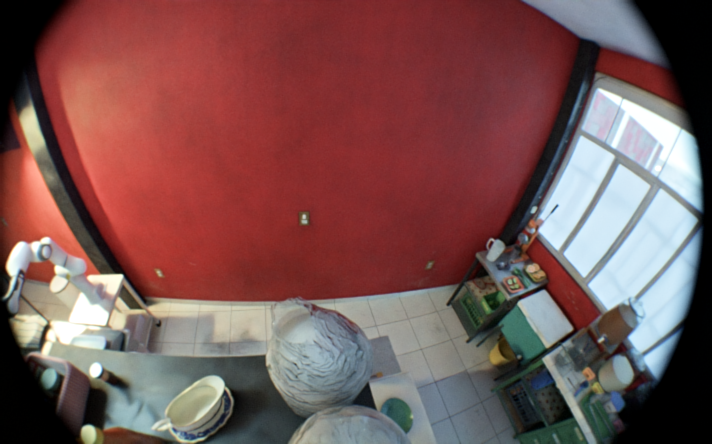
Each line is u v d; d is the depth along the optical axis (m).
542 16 0.967
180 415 0.408
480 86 1.253
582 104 1.257
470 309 2.268
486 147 1.526
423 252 2.091
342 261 1.987
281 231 1.697
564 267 1.588
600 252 1.266
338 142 1.367
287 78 1.106
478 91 1.272
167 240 1.579
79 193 1.176
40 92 0.690
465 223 1.958
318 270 2.012
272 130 1.260
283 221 1.646
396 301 2.440
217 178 1.368
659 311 0.747
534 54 1.129
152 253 1.630
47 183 0.943
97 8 0.605
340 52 1.066
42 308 1.436
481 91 1.273
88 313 1.068
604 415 0.715
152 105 1.020
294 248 1.816
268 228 1.663
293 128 1.274
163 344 1.696
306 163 1.416
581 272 1.424
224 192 1.435
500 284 1.664
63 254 0.890
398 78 1.185
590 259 1.350
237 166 1.348
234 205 1.504
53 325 0.760
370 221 1.768
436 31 1.040
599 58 1.011
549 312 1.457
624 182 1.059
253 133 1.249
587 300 1.303
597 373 0.971
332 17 0.953
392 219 1.790
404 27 1.018
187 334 1.839
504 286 1.648
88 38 0.677
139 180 1.256
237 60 1.001
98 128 0.987
